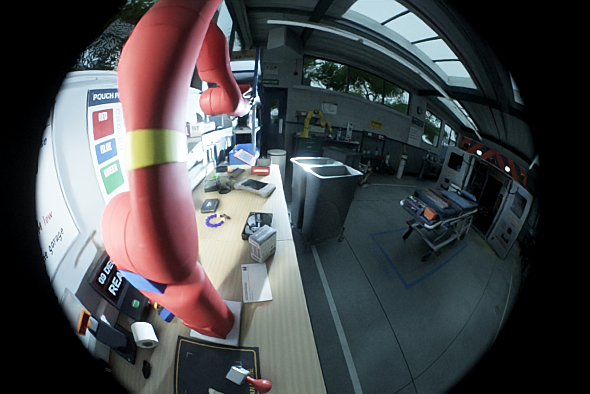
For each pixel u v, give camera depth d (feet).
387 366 1.426
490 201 7.331
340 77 24.882
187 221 0.385
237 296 1.069
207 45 0.484
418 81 8.224
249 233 1.689
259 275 1.285
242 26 4.641
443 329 1.584
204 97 0.838
